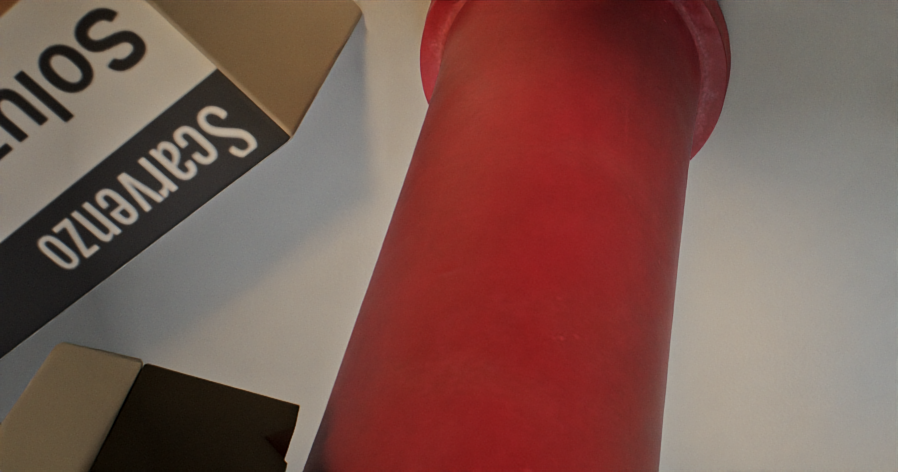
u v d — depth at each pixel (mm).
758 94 159
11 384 186
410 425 83
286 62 135
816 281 172
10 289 139
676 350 179
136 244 136
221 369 183
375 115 162
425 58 149
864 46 155
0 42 124
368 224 170
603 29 130
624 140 116
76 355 76
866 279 172
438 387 85
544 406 85
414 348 90
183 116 128
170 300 177
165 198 133
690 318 176
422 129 126
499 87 120
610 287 99
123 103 127
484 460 80
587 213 105
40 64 125
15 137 130
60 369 74
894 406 183
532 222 101
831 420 184
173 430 73
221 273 175
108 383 75
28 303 140
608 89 121
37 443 67
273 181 167
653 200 114
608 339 95
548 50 125
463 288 94
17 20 123
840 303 174
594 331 94
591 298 97
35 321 141
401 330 92
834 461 188
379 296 99
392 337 92
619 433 89
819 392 182
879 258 170
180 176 131
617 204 108
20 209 134
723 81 150
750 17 154
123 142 129
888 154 163
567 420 85
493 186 105
